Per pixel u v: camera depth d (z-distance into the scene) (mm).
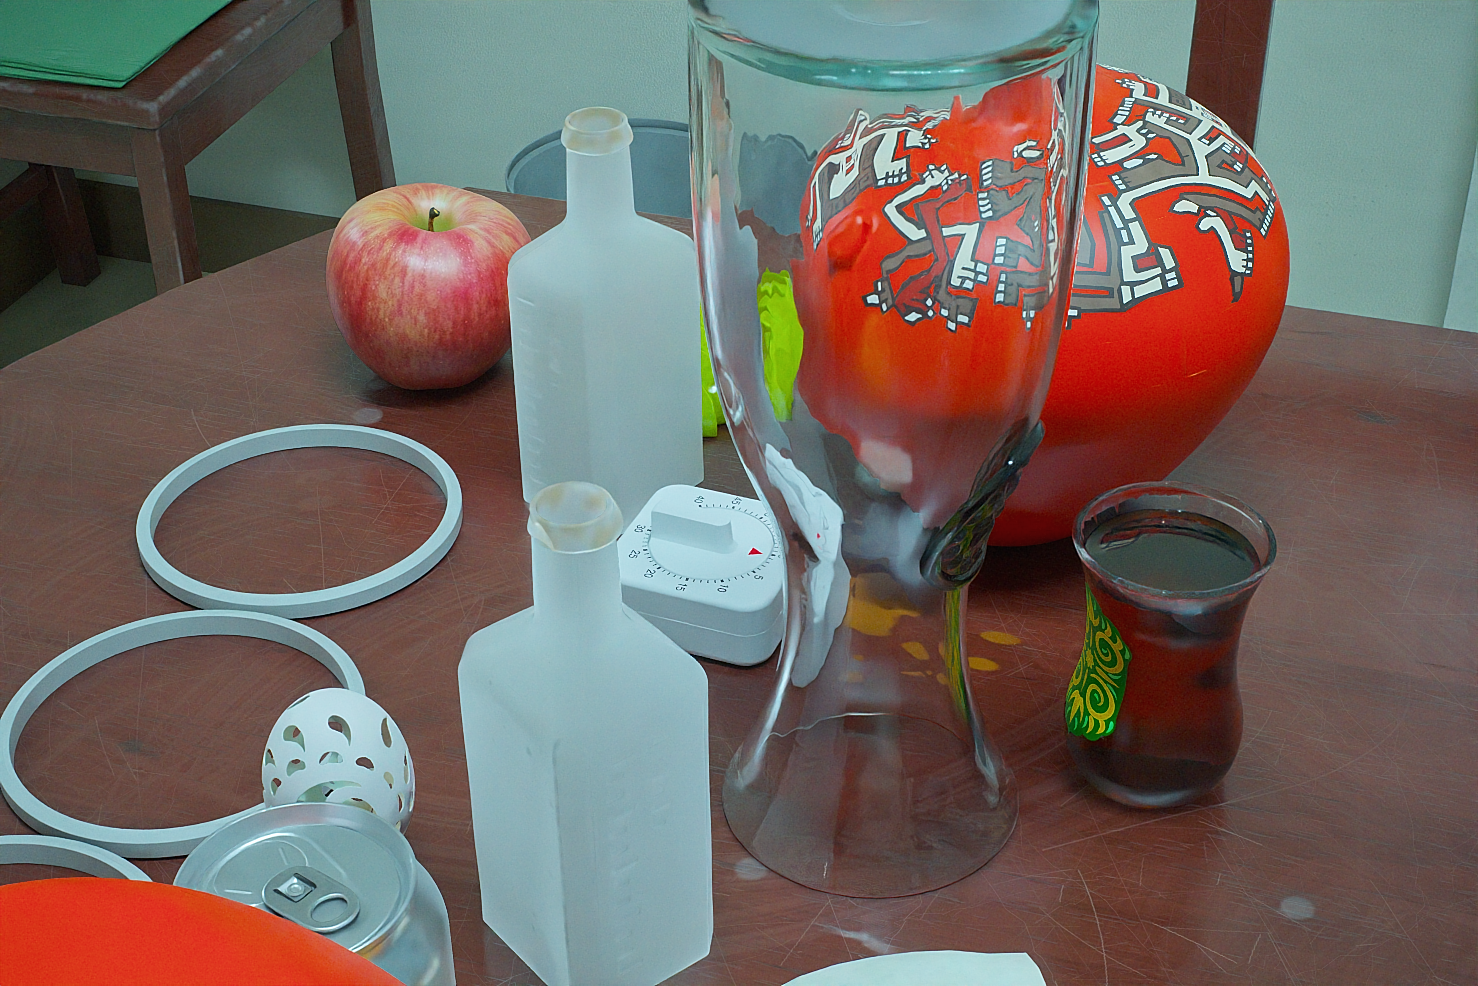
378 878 518
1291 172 2138
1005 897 677
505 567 819
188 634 787
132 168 1971
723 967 655
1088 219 721
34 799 705
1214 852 692
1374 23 2038
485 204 908
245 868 521
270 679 767
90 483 868
